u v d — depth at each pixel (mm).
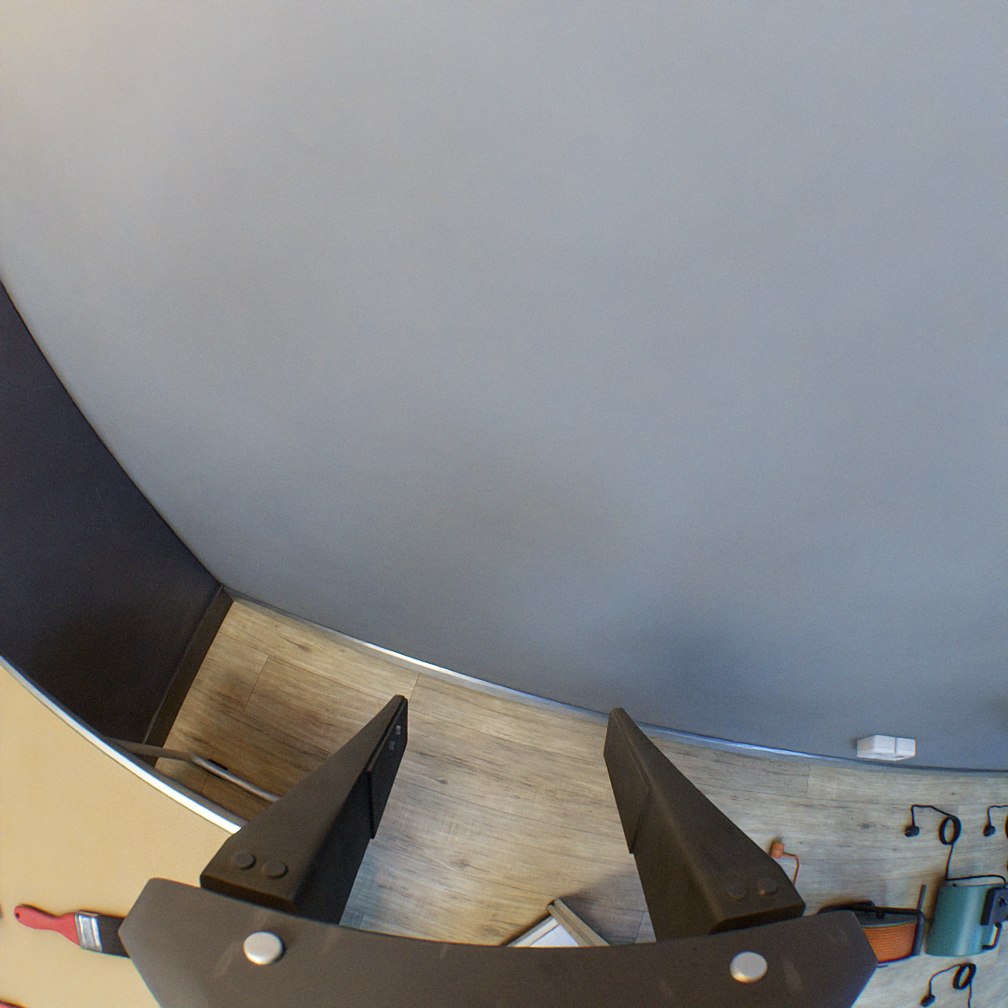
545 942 820
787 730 968
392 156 266
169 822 417
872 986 707
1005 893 576
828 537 426
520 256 306
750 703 867
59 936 292
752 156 204
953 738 802
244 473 686
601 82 198
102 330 496
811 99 163
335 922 79
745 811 1109
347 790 100
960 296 203
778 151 195
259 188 302
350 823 96
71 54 194
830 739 966
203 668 1267
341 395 478
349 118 247
